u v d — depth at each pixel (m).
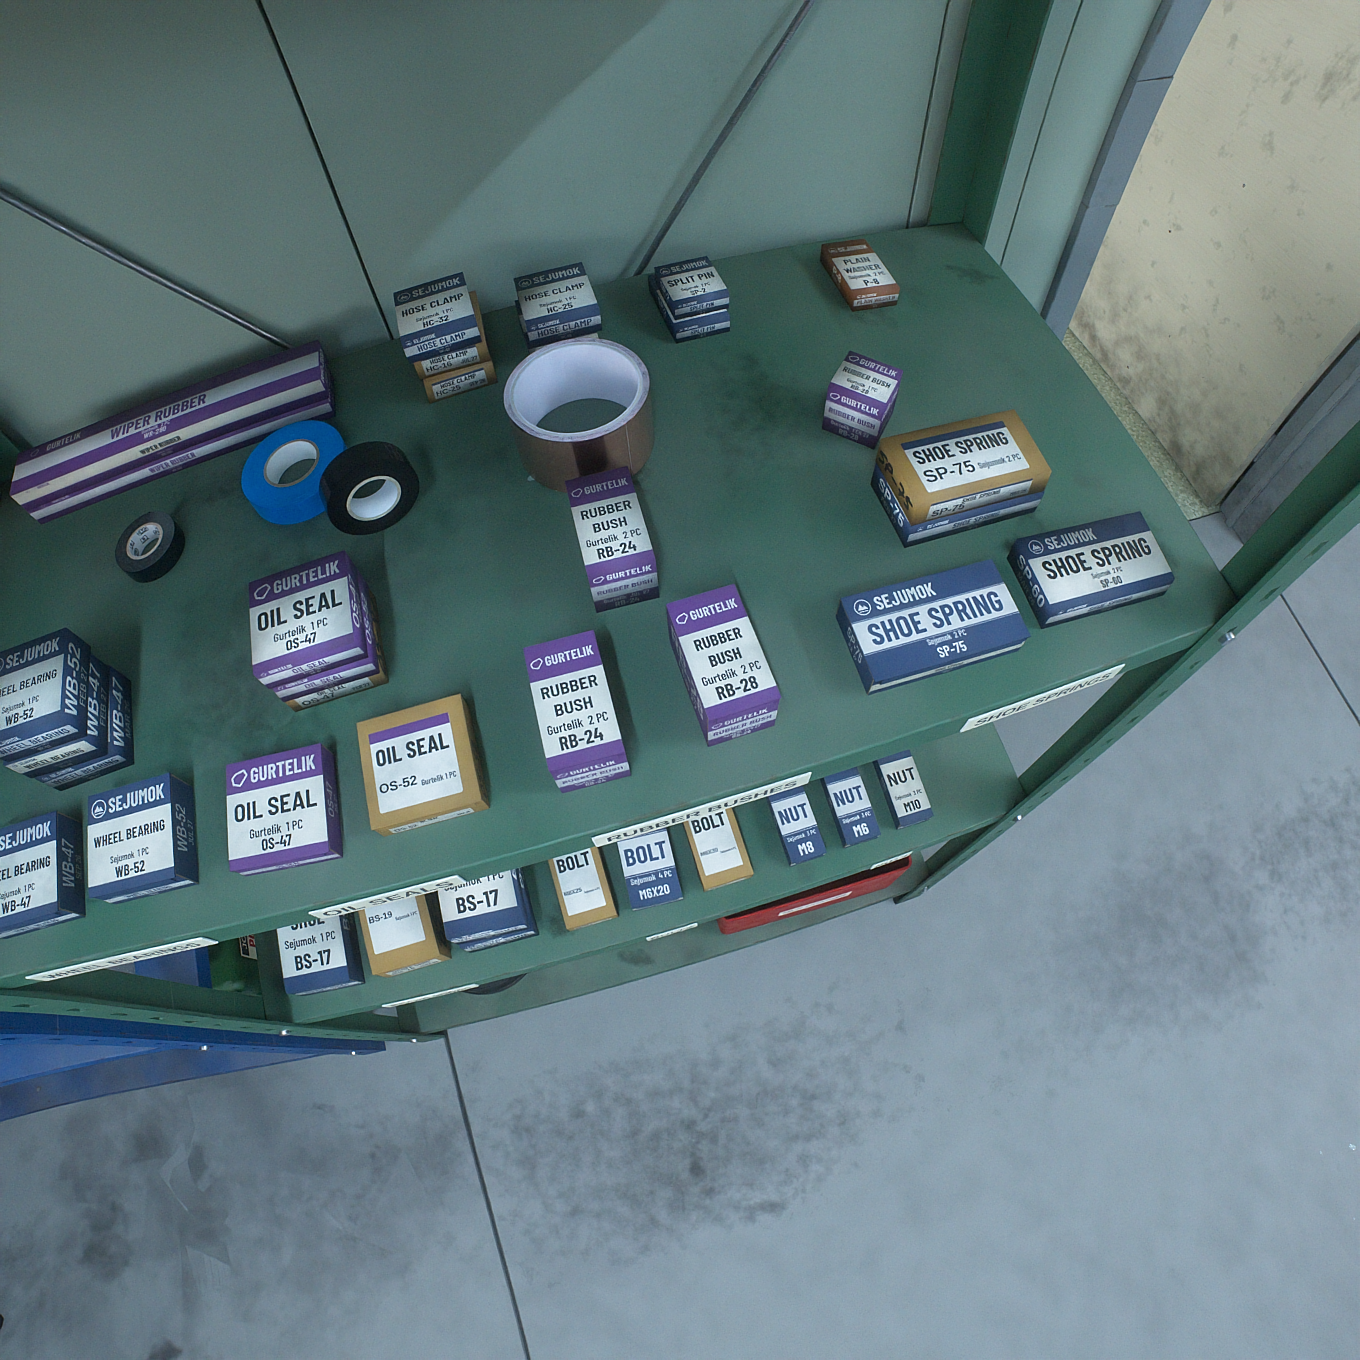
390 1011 1.284
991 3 0.462
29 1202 1.136
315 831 0.405
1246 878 1.285
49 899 0.385
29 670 0.395
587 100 0.485
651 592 0.471
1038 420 0.529
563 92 0.475
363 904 0.419
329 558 0.436
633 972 1.189
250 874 0.412
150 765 0.446
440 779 0.415
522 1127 1.192
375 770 0.419
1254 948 1.226
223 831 0.426
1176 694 1.460
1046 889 1.315
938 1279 1.042
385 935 0.772
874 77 0.514
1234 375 1.437
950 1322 1.012
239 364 0.585
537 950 0.801
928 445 0.468
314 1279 1.079
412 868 0.414
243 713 0.459
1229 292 1.372
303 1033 0.831
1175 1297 1.003
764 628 0.466
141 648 0.484
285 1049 0.945
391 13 0.398
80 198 0.427
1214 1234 1.034
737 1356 1.011
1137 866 1.317
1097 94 0.559
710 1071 1.222
